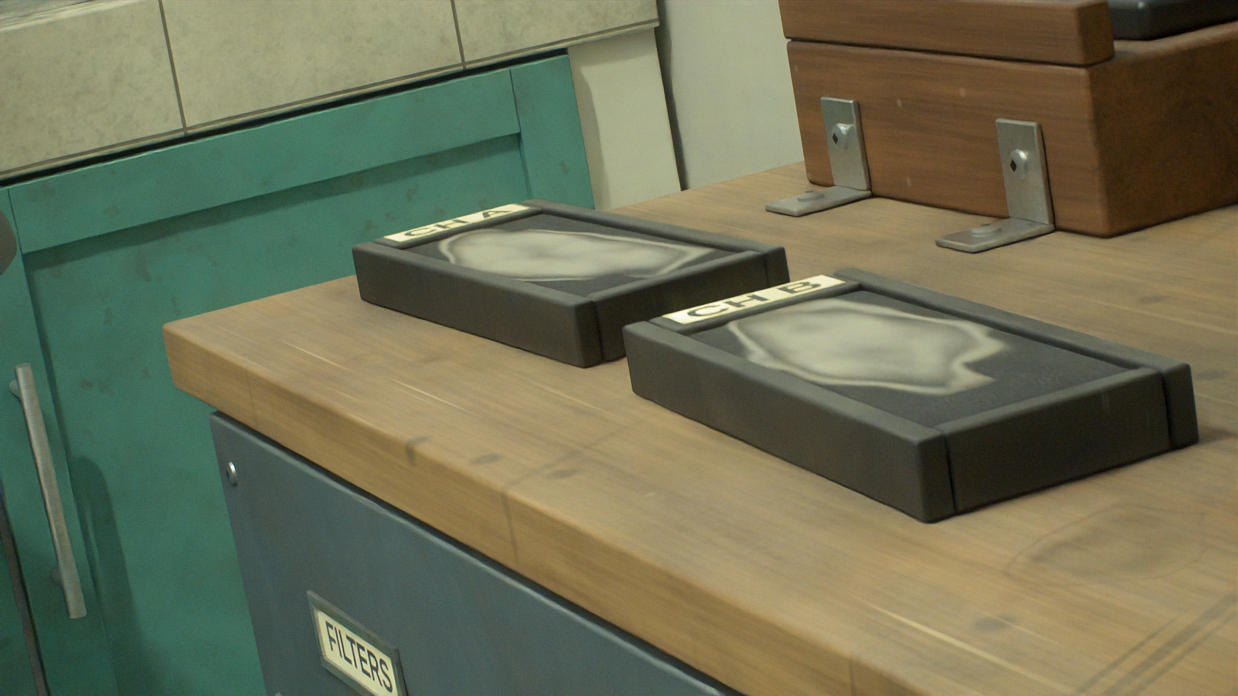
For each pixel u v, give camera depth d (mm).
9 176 1935
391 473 870
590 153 2122
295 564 1001
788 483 739
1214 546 633
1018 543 659
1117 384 698
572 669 770
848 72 1082
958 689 576
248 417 1006
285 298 1097
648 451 793
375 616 927
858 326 807
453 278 976
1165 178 955
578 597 749
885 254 987
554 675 784
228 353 1017
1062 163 961
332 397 922
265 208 2017
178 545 2024
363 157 2032
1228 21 980
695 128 2133
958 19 999
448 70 2054
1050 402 692
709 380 795
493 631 822
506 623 810
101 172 1956
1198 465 692
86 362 1979
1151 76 947
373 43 2028
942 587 639
